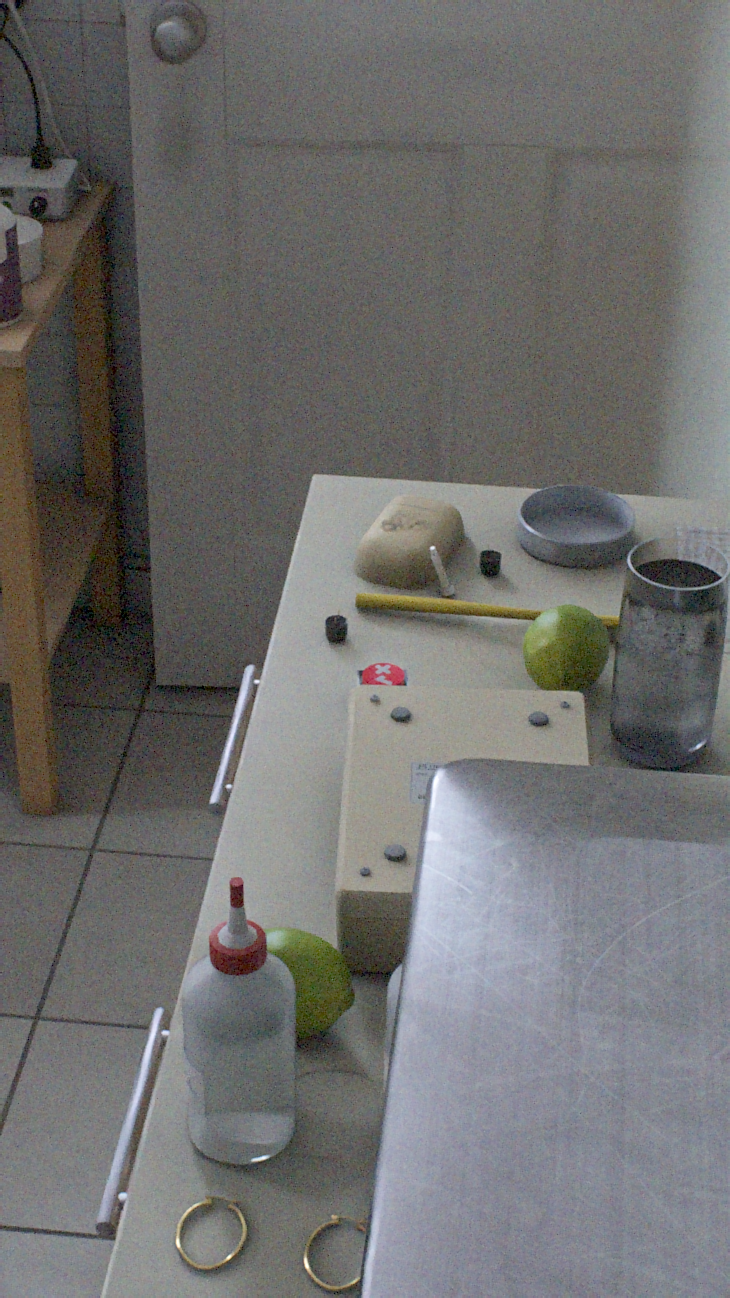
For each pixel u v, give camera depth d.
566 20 2.477
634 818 0.883
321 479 1.686
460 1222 0.707
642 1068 0.764
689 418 2.754
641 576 1.309
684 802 0.894
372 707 1.328
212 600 2.929
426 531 1.568
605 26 2.479
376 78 2.523
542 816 0.883
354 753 1.289
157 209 2.623
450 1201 0.715
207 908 1.263
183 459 2.811
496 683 1.458
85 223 2.706
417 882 0.859
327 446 2.796
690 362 2.711
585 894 0.842
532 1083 0.757
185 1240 1.058
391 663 1.476
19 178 2.699
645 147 2.557
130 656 3.089
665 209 2.601
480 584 1.562
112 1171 1.205
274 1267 1.045
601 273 2.649
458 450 2.789
